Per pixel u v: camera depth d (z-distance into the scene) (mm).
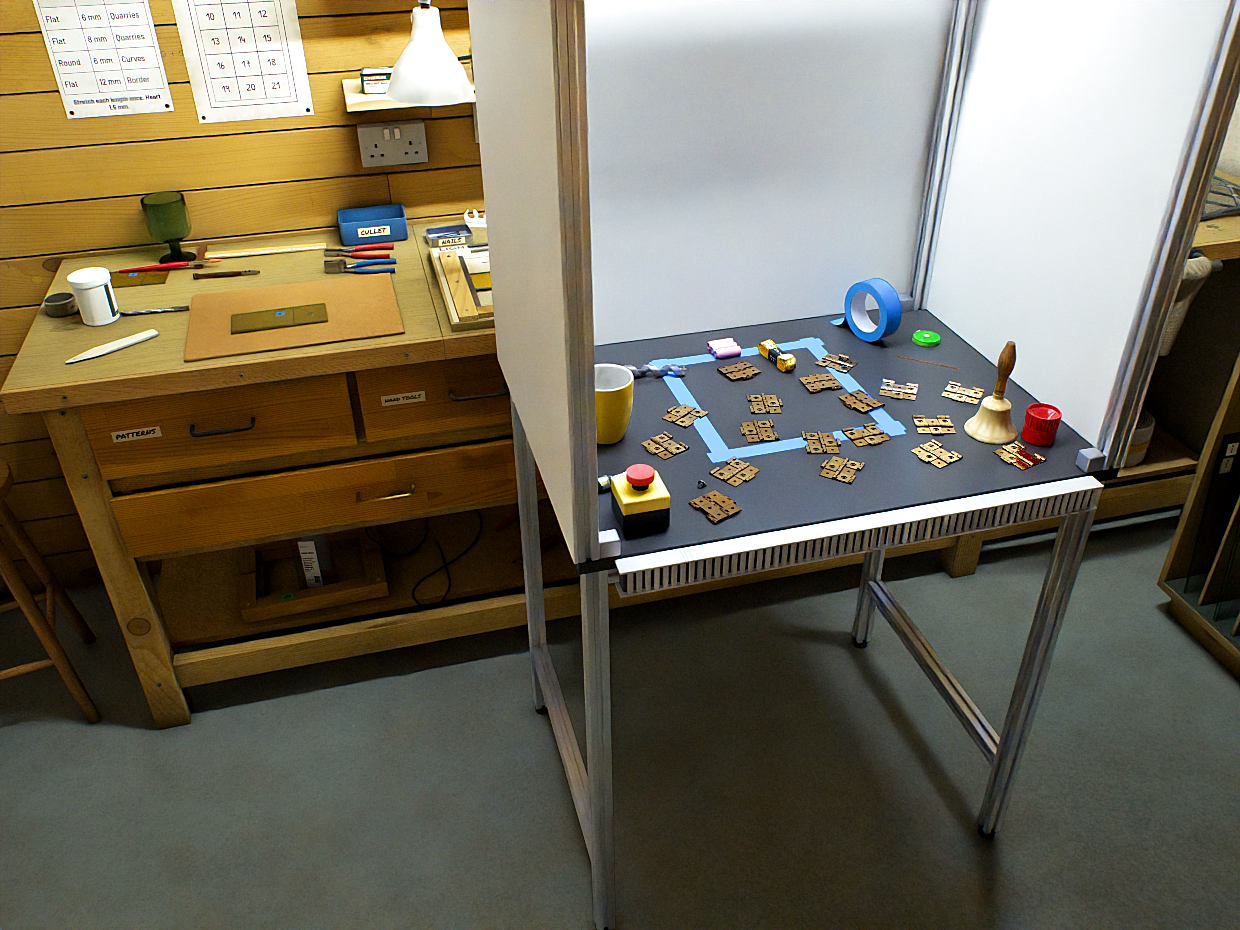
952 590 2720
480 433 2157
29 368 1881
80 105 2159
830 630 2597
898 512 1502
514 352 1664
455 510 2244
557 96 1066
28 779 2232
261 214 2373
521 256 1439
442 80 1815
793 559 1466
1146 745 2281
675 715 2367
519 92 1256
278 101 2253
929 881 2005
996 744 2016
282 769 2248
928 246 1994
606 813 1721
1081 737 2301
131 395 1867
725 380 1829
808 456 1622
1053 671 2471
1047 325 1704
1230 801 2154
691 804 2161
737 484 1557
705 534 1458
